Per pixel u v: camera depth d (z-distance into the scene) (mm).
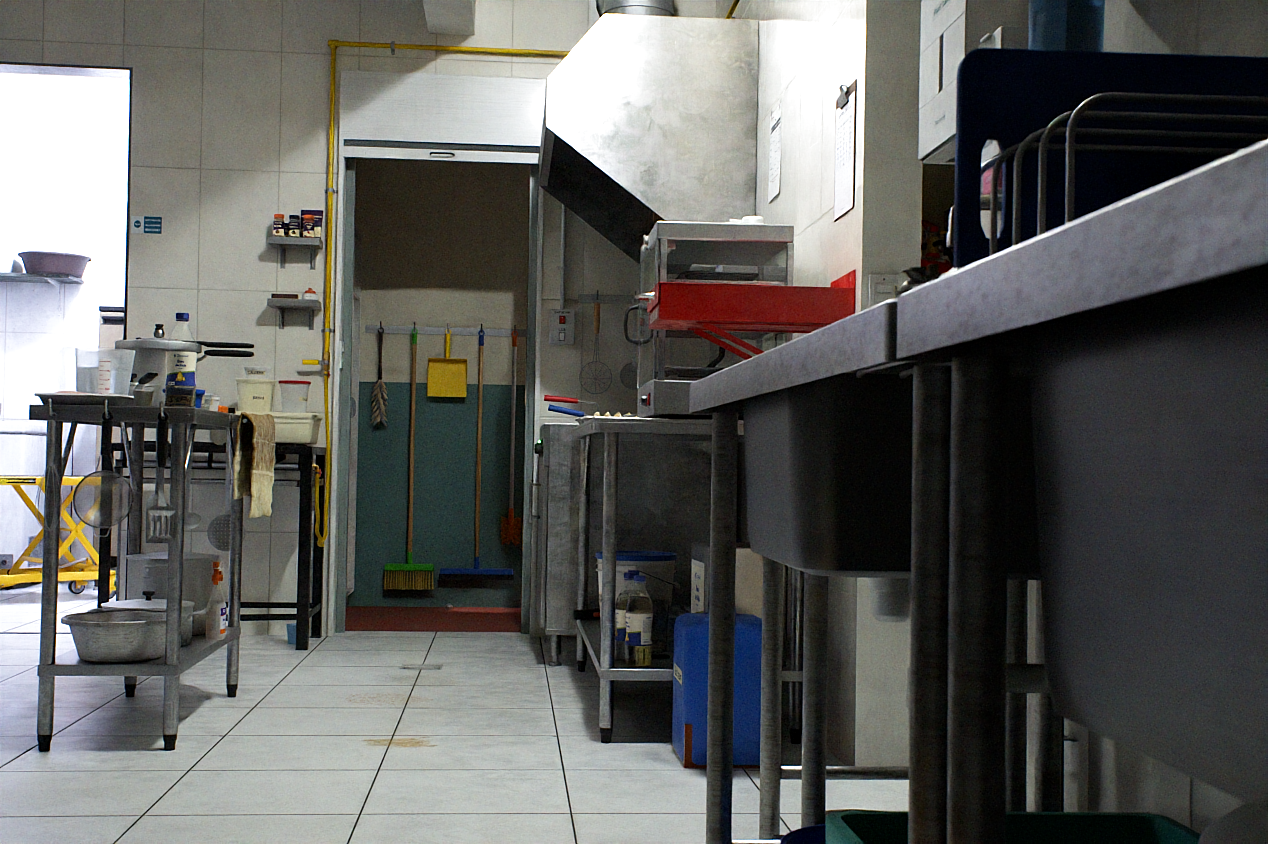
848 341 1174
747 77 5327
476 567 7544
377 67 6397
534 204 6527
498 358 7654
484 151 6400
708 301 3720
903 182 3706
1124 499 817
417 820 3115
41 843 2897
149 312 6293
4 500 8108
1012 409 1764
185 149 6323
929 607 1075
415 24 6414
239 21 6354
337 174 6371
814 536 1758
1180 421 748
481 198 7668
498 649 5933
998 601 981
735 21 5329
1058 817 1649
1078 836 1646
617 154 5282
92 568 7794
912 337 987
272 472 4614
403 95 6373
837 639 3877
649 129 5294
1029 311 766
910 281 1145
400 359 7614
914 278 1140
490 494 7633
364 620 6907
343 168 6371
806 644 2315
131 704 4502
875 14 3711
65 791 3340
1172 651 764
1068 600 903
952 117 2525
